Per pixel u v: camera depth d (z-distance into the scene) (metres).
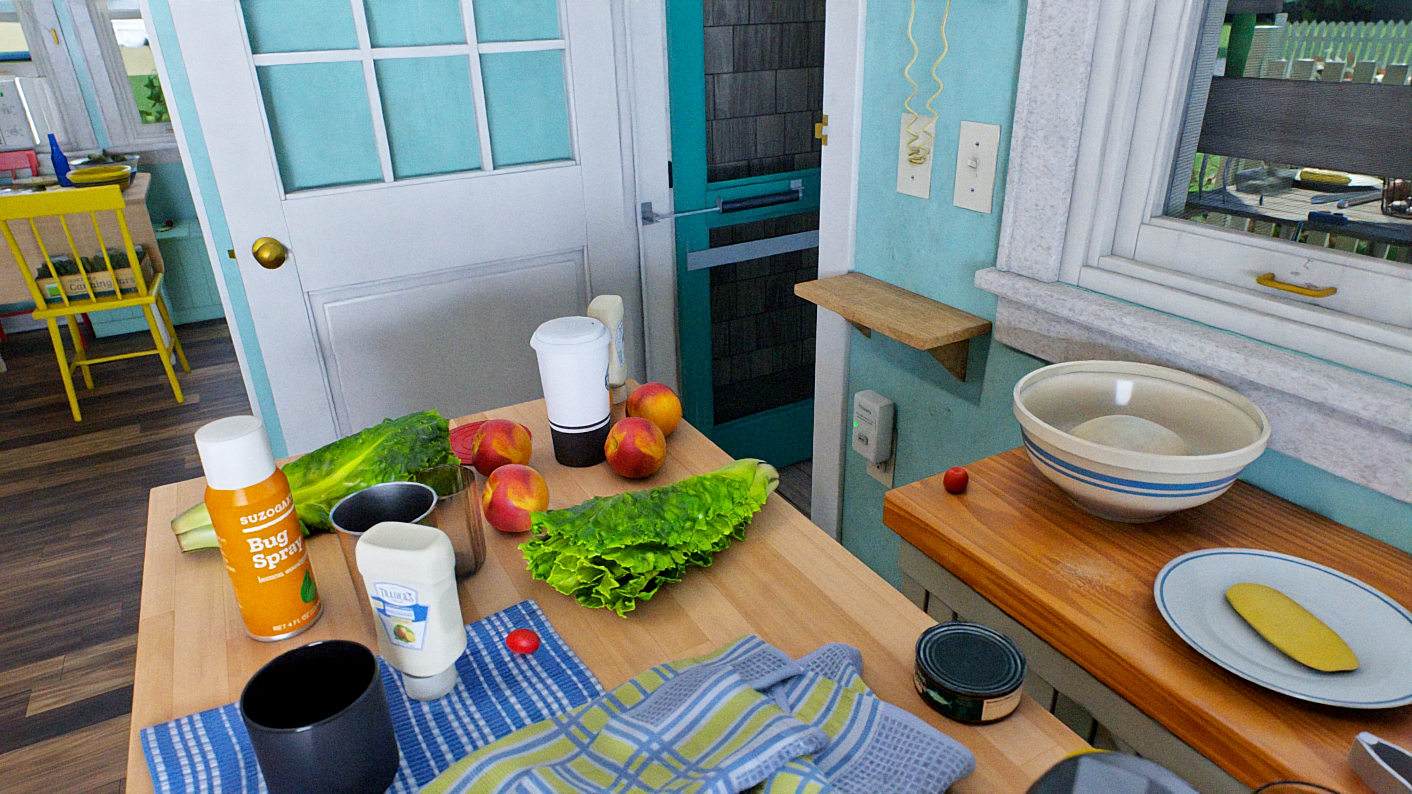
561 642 0.758
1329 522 0.845
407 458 0.944
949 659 0.687
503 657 0.745
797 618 0.784
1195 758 0.670
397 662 0.685
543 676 0.721
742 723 0.618
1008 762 0.630
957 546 0.836
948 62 1.156
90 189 3.086
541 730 0.649
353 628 0.789
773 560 0.866
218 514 0.718
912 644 0.748
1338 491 0.843
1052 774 0.413
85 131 4.240
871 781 0.603
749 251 2.474
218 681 0.731
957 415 1.300
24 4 3.987
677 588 0.829
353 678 0.644
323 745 0.564
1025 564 0.797
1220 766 0.631
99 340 4.245
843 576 0.839
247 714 0.583
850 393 1.533
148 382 3.731
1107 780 0.398
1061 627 0.739
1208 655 0.651
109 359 3.518
